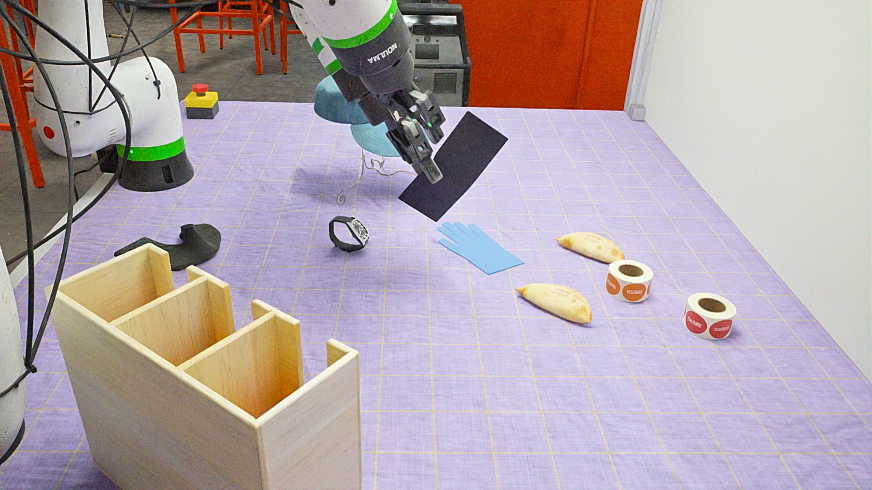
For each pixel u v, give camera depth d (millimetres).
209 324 745
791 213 1212
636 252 1307
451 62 2591
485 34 3540
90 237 1283
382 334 1060
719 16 1502
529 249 1302
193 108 1825
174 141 1451
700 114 1591
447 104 2668
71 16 1128
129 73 1342
